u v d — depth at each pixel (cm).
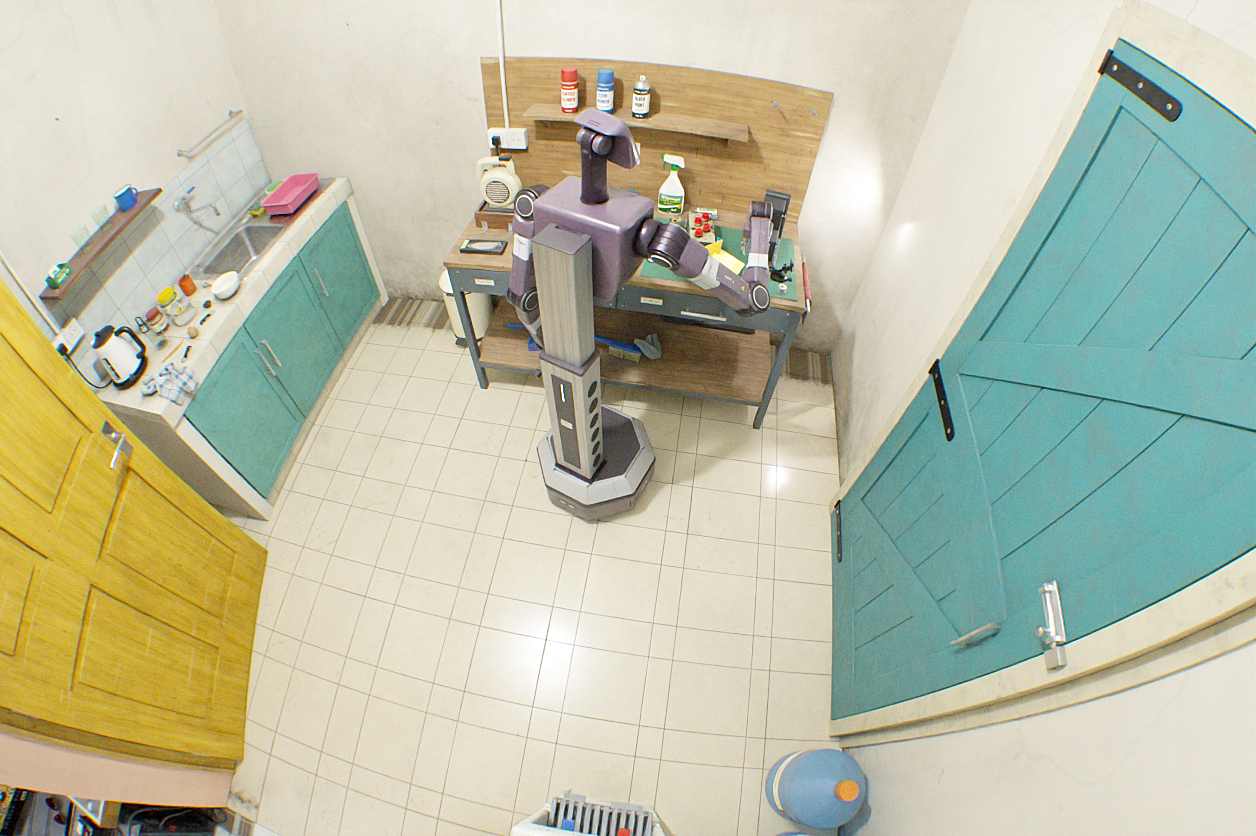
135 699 100.4
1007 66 116.6
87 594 89.7
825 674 200.3
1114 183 74.8
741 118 190.9
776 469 253.7
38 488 75.5
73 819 77.7
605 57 175.2
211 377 159.7
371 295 274.3
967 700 105.5
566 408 175.7
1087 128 79.9
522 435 250.7
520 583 210.5
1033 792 79.3
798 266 210.2
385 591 200.3
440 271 277.5
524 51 173.5
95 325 130.1
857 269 248.0
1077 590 78.9
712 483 246.1
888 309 214.4
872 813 143.8
